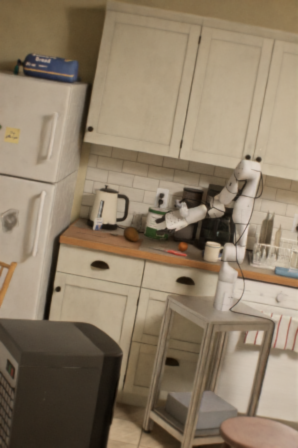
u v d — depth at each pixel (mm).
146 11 4941
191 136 5054
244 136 5038
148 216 5263
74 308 5001
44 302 5028
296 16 5215
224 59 4975
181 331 4974
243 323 4440
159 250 4972
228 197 4631
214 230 5117
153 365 5020
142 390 5042
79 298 4989
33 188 4666
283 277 4841
